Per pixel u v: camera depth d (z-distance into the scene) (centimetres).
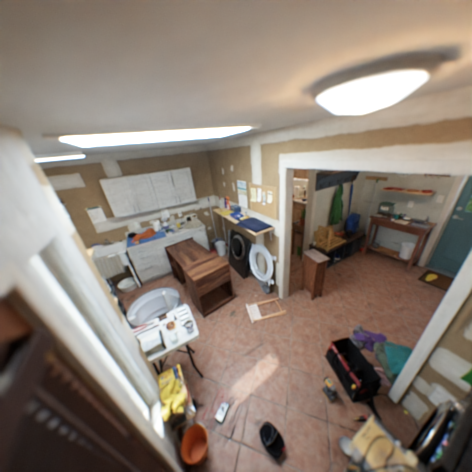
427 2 25.0
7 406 31.4
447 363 124.6
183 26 24.5
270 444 150.3
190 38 27.2
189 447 151.9
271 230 261.2
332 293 293.1
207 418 170.6
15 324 46.7
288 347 222.5
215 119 98.6
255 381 193.7
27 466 34.7
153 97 51.7
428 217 295.6
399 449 83.4
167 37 26.4
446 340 121.3
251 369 204.6
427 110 98.1
